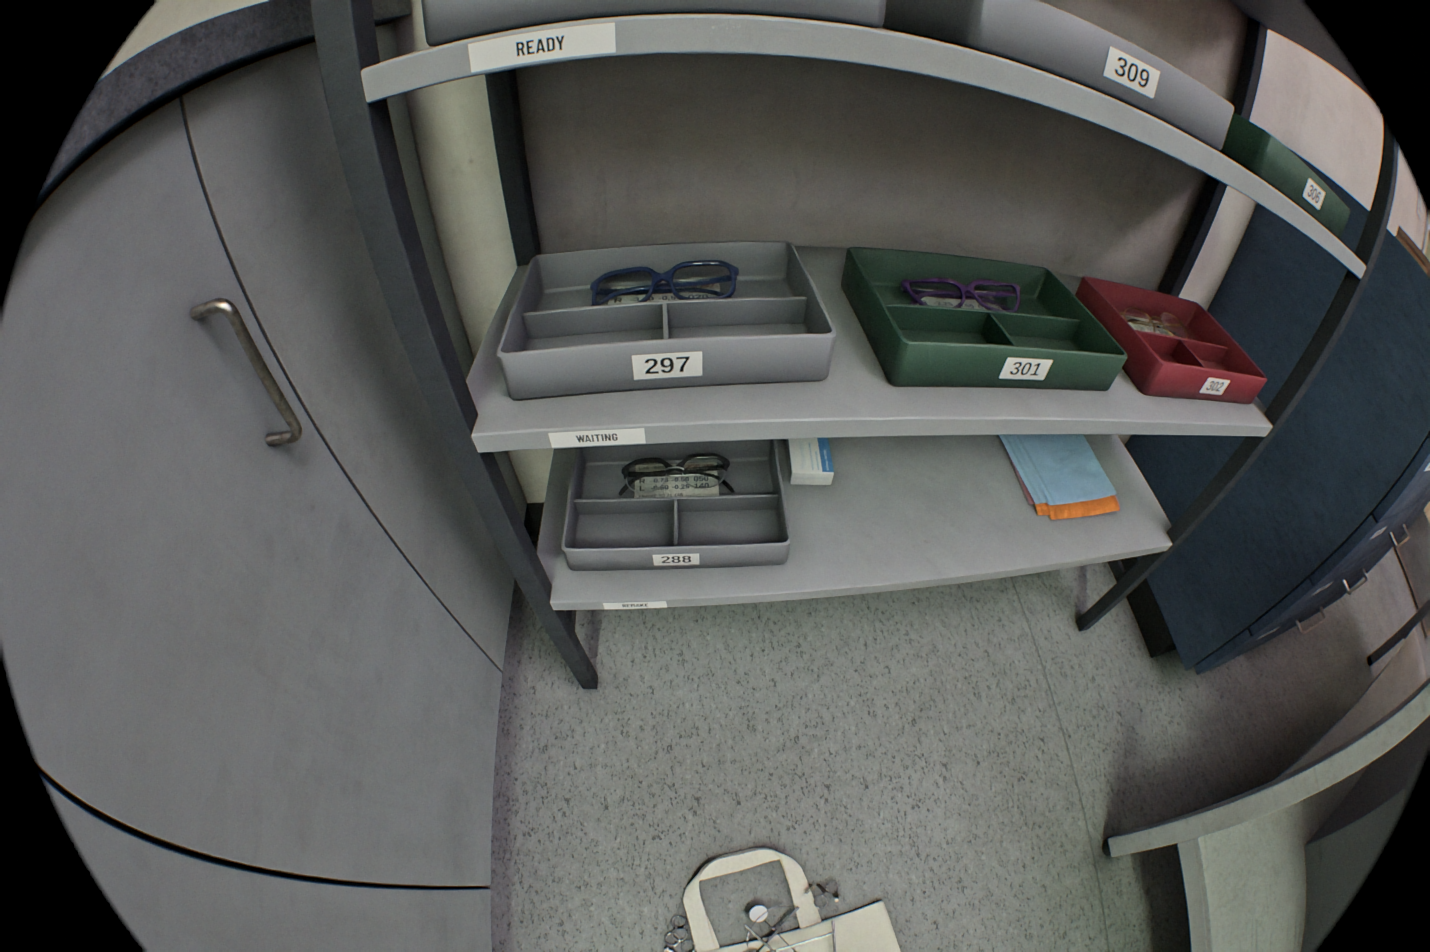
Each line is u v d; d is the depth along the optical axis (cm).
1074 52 20.3
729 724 76.5
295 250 27.1
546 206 51.2
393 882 31.2
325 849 24.5
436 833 41.3
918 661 83.6
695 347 37.1
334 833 26.2
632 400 38.9
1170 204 50.8
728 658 83.7
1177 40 32.2
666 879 60.7
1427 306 17.5
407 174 41.8
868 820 66.8
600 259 46.8
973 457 72.8
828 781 70.9
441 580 53.3
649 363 37.5
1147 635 83.3
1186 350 46.3
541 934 53.5
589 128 45.1
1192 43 31.7
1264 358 53.4
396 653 41.6
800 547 62.2
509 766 69.7
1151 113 22.4
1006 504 67.4
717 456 66.0
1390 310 26.0
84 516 10.9
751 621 88.1
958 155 49.1
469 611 60.3
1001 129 46.2
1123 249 57.4
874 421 38.9
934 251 59.0
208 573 20.0
